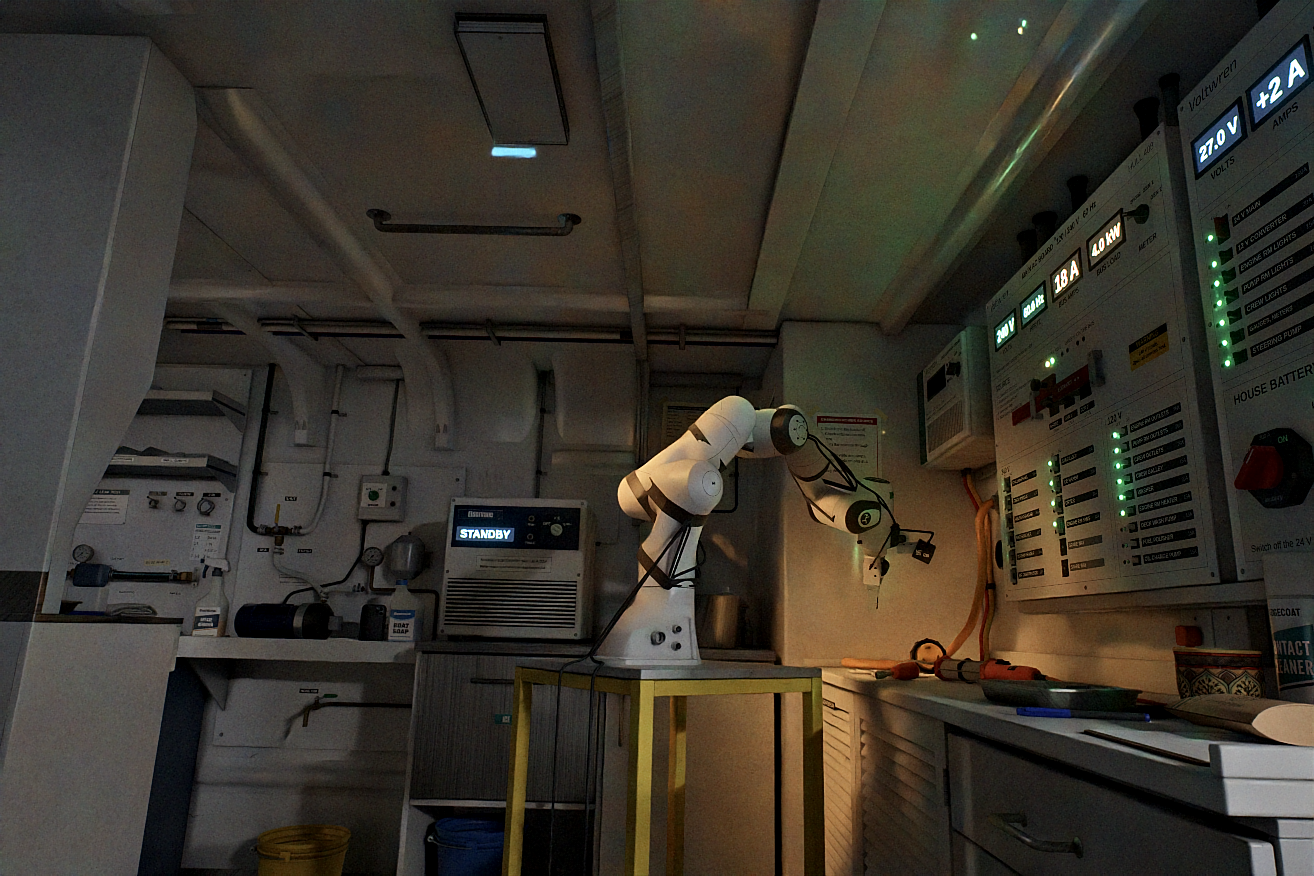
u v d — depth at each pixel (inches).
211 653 106.65
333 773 117.15
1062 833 33.28
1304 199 41.98
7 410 50.10
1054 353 69.43
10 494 48.92
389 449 127.71
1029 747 35.26
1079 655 75.15
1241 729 30.77
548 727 97.64
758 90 61.93
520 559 107.31
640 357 117.76
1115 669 67.84
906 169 71.85
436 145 70.18
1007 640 91.30
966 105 63.01
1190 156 51.50
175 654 61.02
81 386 50.60
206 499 126.90
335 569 124.33
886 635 97.64
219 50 59.18
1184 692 38.48
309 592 123.57
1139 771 26.98
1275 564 38.47
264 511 126.39
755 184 74.91
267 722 119.37
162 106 57.79
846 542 100.17
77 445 50.39
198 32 57.41
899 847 57.39
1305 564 37.68
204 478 127.66
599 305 100.11
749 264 91.20
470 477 128.24
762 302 97.72
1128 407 57.85
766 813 95.37
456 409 129.62
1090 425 63.10
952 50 57.16
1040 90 60.11
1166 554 52.97
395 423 130.28
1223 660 37.31
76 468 50.35
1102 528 60.96
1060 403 66.36
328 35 57.36
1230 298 47.38
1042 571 70.67
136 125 55.11
